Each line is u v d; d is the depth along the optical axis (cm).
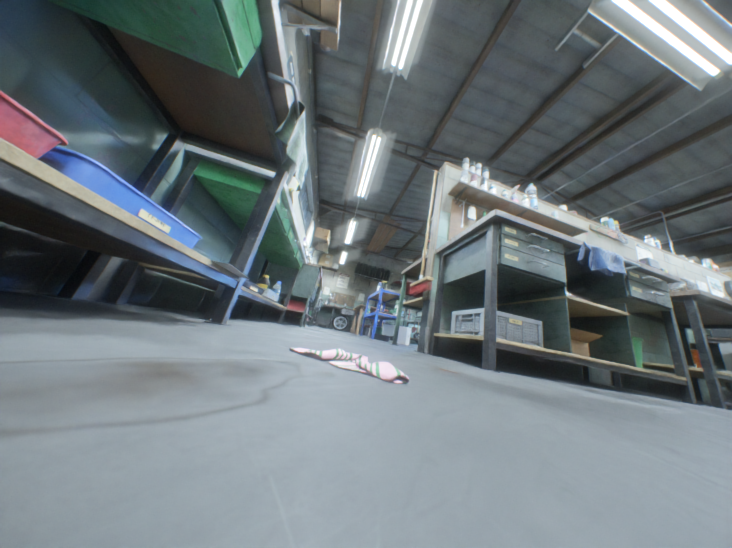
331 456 9.8
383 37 210.8
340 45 217.9
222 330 54.8
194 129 84.3
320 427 12.3
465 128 302.8
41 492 5.8
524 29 203.9
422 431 14.4
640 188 353.4
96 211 29.4
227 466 8.0
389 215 512.3
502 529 7.4
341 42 216.4
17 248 54.5
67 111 56.8
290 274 243.4
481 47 215.8
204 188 113.9
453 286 149.6
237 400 13.9
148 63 63.3
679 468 16.3
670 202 356.1
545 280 109.9
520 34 205.5
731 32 130.1
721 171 296.8
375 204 496.7
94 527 5.2
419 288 151.0
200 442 9.1
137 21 41.8
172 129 81.8
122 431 8.8
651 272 131.7
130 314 52.8
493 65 230.1
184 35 42.6
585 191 380.7
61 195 25.5
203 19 39.7
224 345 33.5
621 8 130.5
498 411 23.6
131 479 6.7
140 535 5.2
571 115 280.0
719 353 233.7
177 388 13.8
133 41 58.4
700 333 141.7
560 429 21.0
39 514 5.2
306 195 380.3
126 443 8.2
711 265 285.3
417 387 28.5
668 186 337.4
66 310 39.9
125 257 68.8
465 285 142.4
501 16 193.3
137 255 60.9
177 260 46.2
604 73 235.1
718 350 234.3
